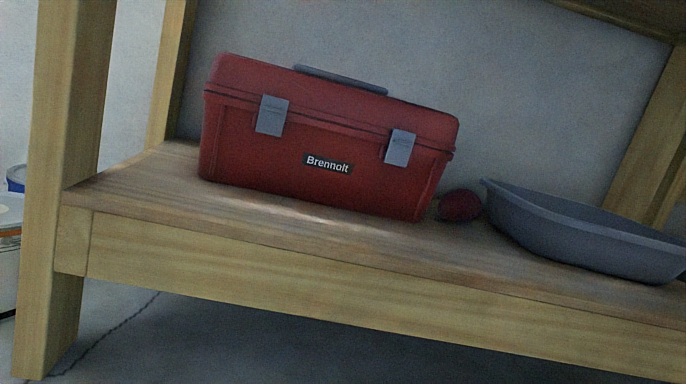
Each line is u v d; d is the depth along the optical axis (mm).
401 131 601
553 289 540
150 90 852
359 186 637
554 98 939
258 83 565
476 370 761
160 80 761
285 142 597
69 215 438
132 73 840
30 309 464
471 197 745
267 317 751
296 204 610
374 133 609
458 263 541
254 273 478
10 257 545
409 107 611
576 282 600
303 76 576
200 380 560
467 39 883
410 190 651
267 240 468
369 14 850
